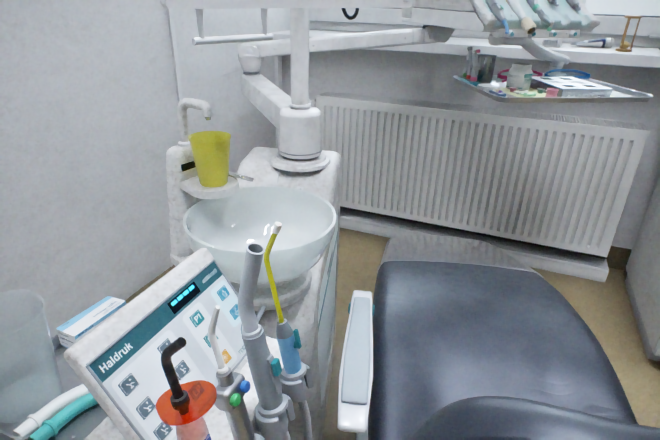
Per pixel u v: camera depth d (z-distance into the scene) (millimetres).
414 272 1239
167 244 1803
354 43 1539
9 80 1129
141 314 491
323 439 1274
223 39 576
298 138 1072
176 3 515
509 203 2014
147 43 1514
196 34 1727
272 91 1323
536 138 1872
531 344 974
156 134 1632
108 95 1410
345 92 2284
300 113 1054
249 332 470
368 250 2223
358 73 2220
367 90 2237
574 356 942
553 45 1825
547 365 934
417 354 949
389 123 2080
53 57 1223
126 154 1521
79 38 1283
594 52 1711
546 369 927
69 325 626
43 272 1318
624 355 1602
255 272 436
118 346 458
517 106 2005
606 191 1849
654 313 1584
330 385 1451
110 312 656
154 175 1662
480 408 310
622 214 2016
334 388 1440
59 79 1251
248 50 1531
